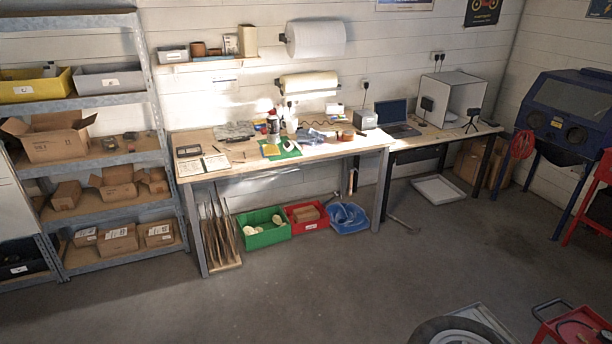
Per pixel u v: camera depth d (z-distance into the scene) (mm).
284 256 2805
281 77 2728
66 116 2331
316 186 3496
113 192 2475
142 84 2150
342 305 2394
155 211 2985
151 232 2731
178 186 2950
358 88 3127
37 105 1968
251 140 2599
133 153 2292
